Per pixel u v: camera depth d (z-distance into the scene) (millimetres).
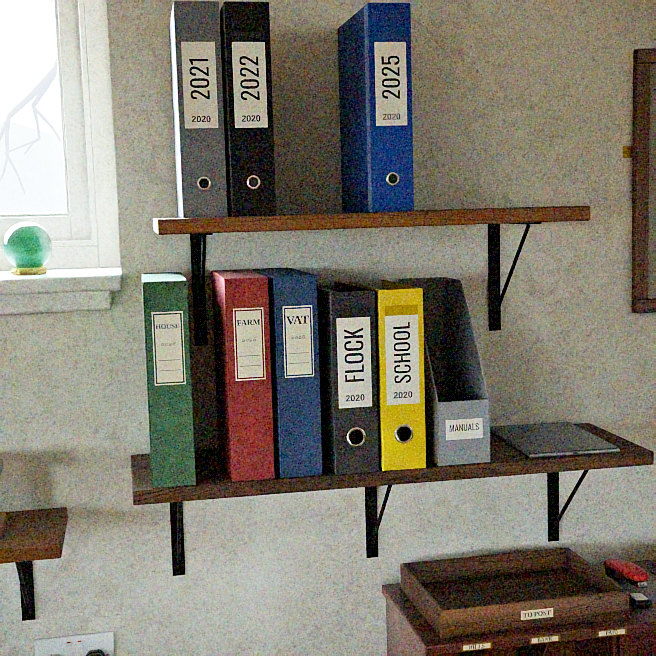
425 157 2060
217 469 1877
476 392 1922
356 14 1832
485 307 2116
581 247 2140
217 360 1959
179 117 1711
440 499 2140
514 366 2140
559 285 2140
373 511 2111
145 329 1736
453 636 1844
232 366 1769
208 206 1734
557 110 2101
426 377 1903
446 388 2102
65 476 1994
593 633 1870
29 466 1980
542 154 2104
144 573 2042
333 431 1811
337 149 2026
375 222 1779
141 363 1999
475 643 1828
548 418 2166
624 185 2144
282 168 2010
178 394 1757
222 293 1793
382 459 1833
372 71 1761
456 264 2095
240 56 1718
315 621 2117
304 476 1811
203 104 1715
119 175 1955
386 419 1825
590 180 2129
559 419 2171
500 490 2163
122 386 1997
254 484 1787
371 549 2119
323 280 2048
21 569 1883
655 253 2162
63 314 1962
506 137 2087
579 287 2149
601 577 1995
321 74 2006
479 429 1863
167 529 2041
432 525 2143
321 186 2028
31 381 1964
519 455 1917
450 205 2080
